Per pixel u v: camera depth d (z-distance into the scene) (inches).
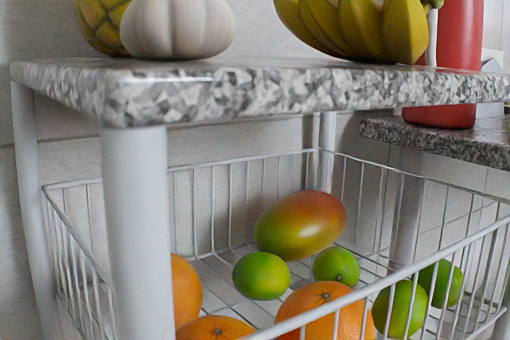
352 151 27.26
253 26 21.08
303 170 25.06
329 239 20.20
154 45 7.70
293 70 6.59
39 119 15.98
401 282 14.87
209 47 8.08
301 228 19.34
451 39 22.12
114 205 5.50
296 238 19.20
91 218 18.17
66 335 18.29
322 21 12.82
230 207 21.05
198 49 8.04
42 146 16.31
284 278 16.56
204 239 21.93
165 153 5.78
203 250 22.02
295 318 8.33
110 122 5.14
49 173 16.69
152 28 7.50
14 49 14.81
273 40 21.96
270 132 23.09
